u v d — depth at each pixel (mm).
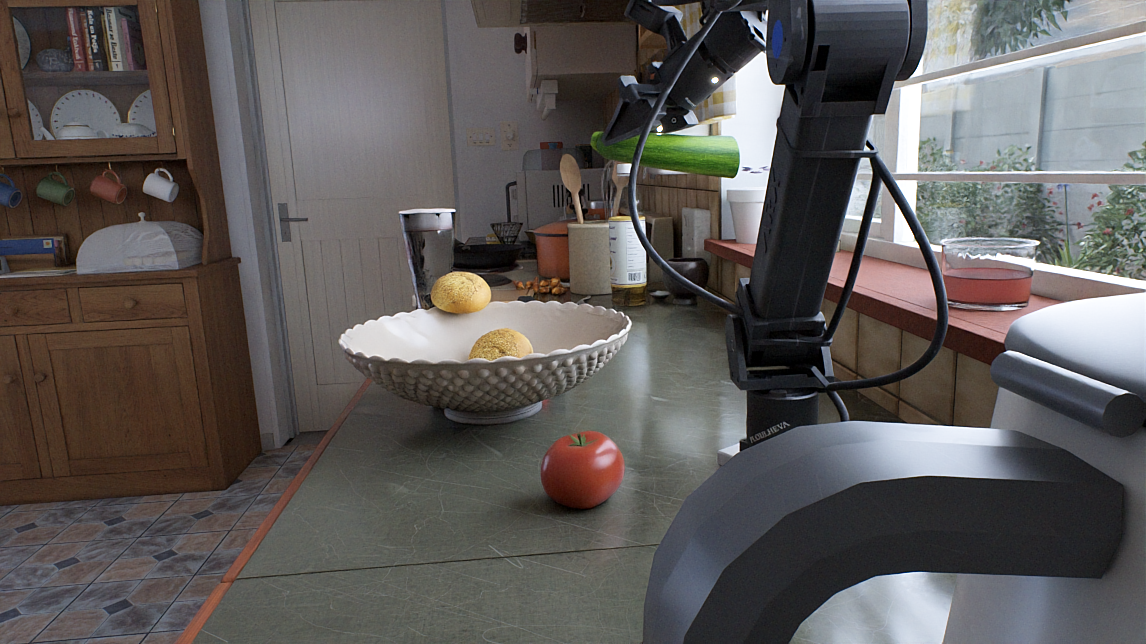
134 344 2808
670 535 138
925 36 467
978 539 117
